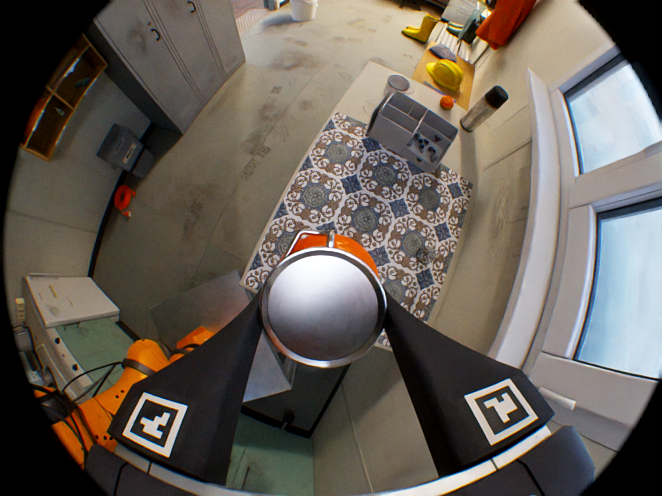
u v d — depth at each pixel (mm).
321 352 99
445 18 1748
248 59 1477
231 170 1390
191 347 548
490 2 658
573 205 286
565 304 251
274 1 1425
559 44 284
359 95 745
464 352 66
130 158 1045
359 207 703
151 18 387
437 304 711
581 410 130
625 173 145
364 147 723
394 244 706
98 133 766
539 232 326
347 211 698
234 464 656
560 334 237
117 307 1145
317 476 767
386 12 1743
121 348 873
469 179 767
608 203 200
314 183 694
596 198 223
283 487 634
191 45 823
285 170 1432
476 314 527
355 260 97
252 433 959
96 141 782
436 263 718
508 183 585
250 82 1459
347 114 731
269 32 1531
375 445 589
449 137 692
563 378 189
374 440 615
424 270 711
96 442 82
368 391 891
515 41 619
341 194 700
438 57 1181
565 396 166
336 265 98
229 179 1384
